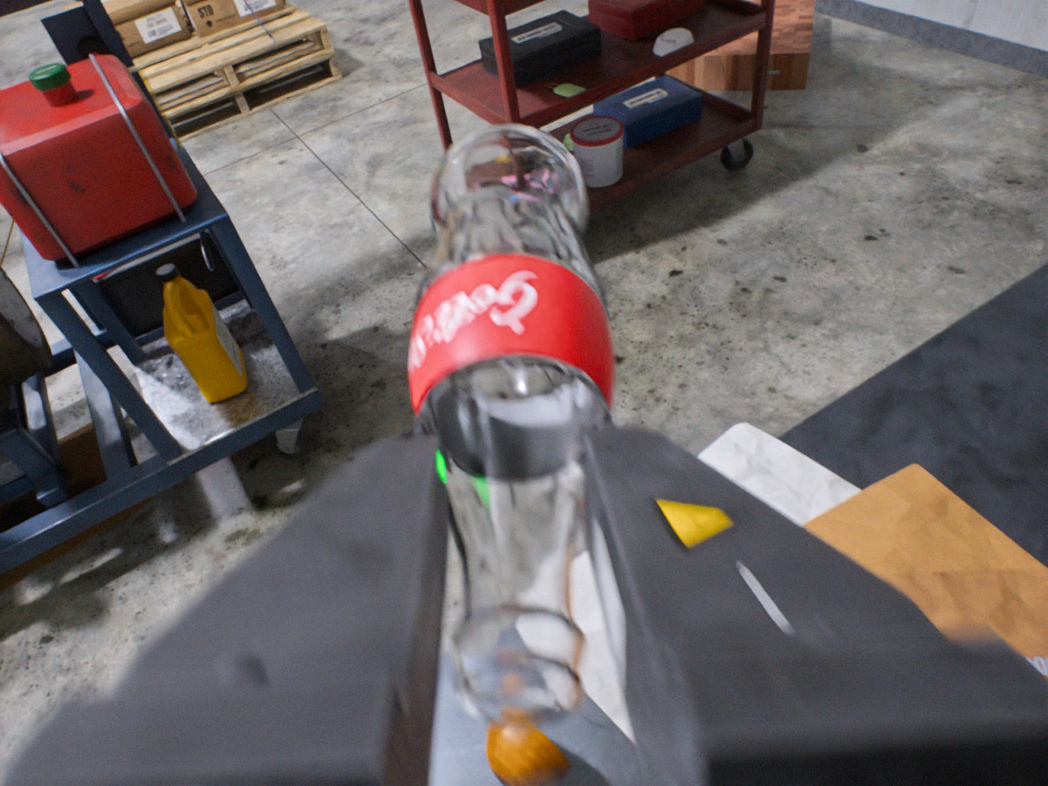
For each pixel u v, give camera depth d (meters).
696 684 0.069
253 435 1.757
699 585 0.094
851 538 0.541
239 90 3.391
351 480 0.127
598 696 0.495
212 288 2.020
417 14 2.079
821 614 0.088
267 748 0.065
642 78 2.021
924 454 0.586
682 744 0.070
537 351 0.155
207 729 0.067
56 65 1.293
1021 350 0.643
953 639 0.074
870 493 0.566
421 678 0.093
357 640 0.088
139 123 1.288
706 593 0.093
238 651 0.087
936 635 0.074
